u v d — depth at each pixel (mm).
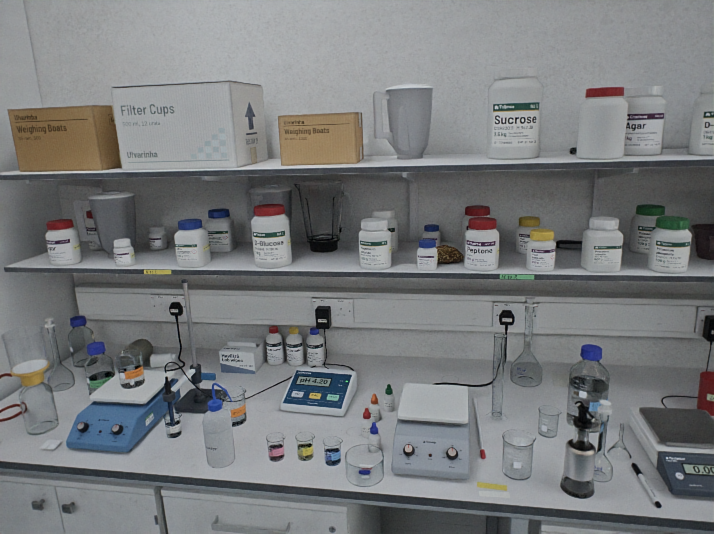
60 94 1937
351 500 1321
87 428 1478
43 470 1429
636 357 1831
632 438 1437
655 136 1413
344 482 1308
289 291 1924
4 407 1724
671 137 1633
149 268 1637
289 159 1545
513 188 1753
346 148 1517
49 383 1874
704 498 1209
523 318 1792
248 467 1379
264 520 1399
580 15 1589
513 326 1805
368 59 1724
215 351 2082
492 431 1493
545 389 1705
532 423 1523
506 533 2083
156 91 1517
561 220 1753
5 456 1465
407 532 2161
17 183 1849
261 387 1788
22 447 1503
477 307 1819
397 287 1911
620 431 1470
